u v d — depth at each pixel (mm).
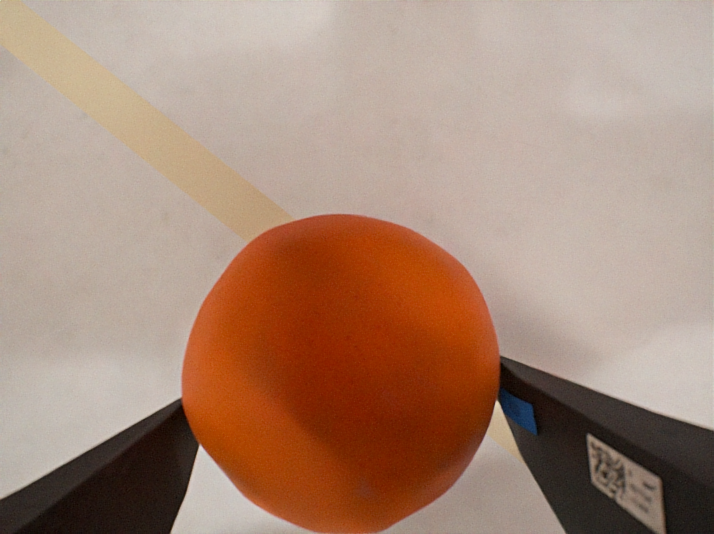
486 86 154
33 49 155
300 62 154
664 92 154
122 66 154
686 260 150
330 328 77
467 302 82
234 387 72
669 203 151
